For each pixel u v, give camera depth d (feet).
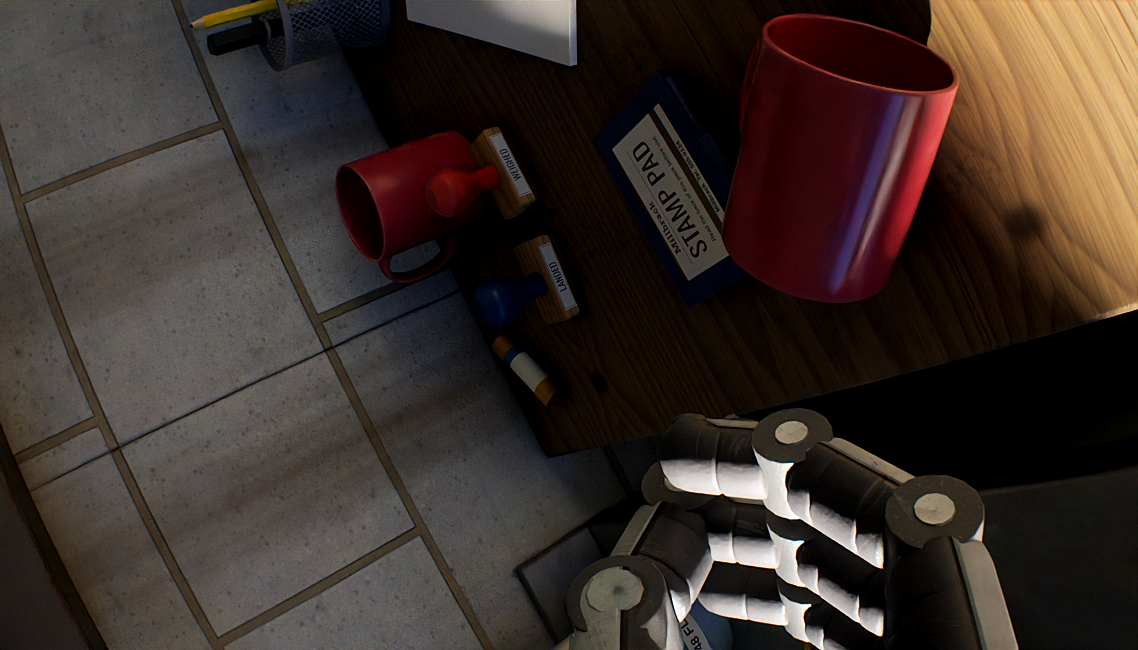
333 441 2.141
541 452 2.426
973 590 0.352
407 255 2.374
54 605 1.464
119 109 2.048
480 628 2.202
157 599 1.818
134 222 2.009
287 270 2.190
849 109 0.864
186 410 1.973
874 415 1.984
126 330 1.940
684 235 1.452
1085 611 1.092
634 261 1.695
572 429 2.206
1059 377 1.482
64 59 1.990
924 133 0.884
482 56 1.821
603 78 1.533
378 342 2.269
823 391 1.414
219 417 2.010
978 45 0.924
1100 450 1.064
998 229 1.013
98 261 1.940
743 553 0.545
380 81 2.276
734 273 1.392
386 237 1.894
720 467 0.505
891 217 0.962
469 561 2.238
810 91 0.879
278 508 2.027
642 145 1.441
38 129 1.919
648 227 1.524
